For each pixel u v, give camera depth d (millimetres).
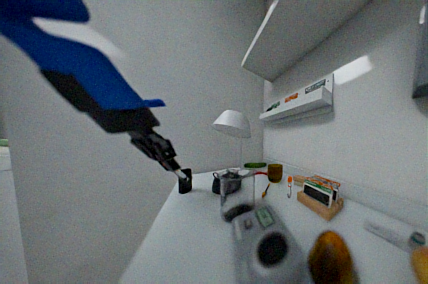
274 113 586
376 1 309
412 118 260
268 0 790
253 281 116
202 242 190
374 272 156
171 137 519
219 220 243
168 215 252
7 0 129
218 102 646
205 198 331
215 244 187
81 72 161
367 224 245
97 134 388
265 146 862
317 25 388
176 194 347
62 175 352
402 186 274
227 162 707
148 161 475
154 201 496
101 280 415
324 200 279
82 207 379
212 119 631
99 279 412
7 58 291
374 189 319
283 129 669
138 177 459
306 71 517
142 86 449
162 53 480
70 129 355
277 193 383
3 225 441
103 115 182
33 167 322
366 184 335
